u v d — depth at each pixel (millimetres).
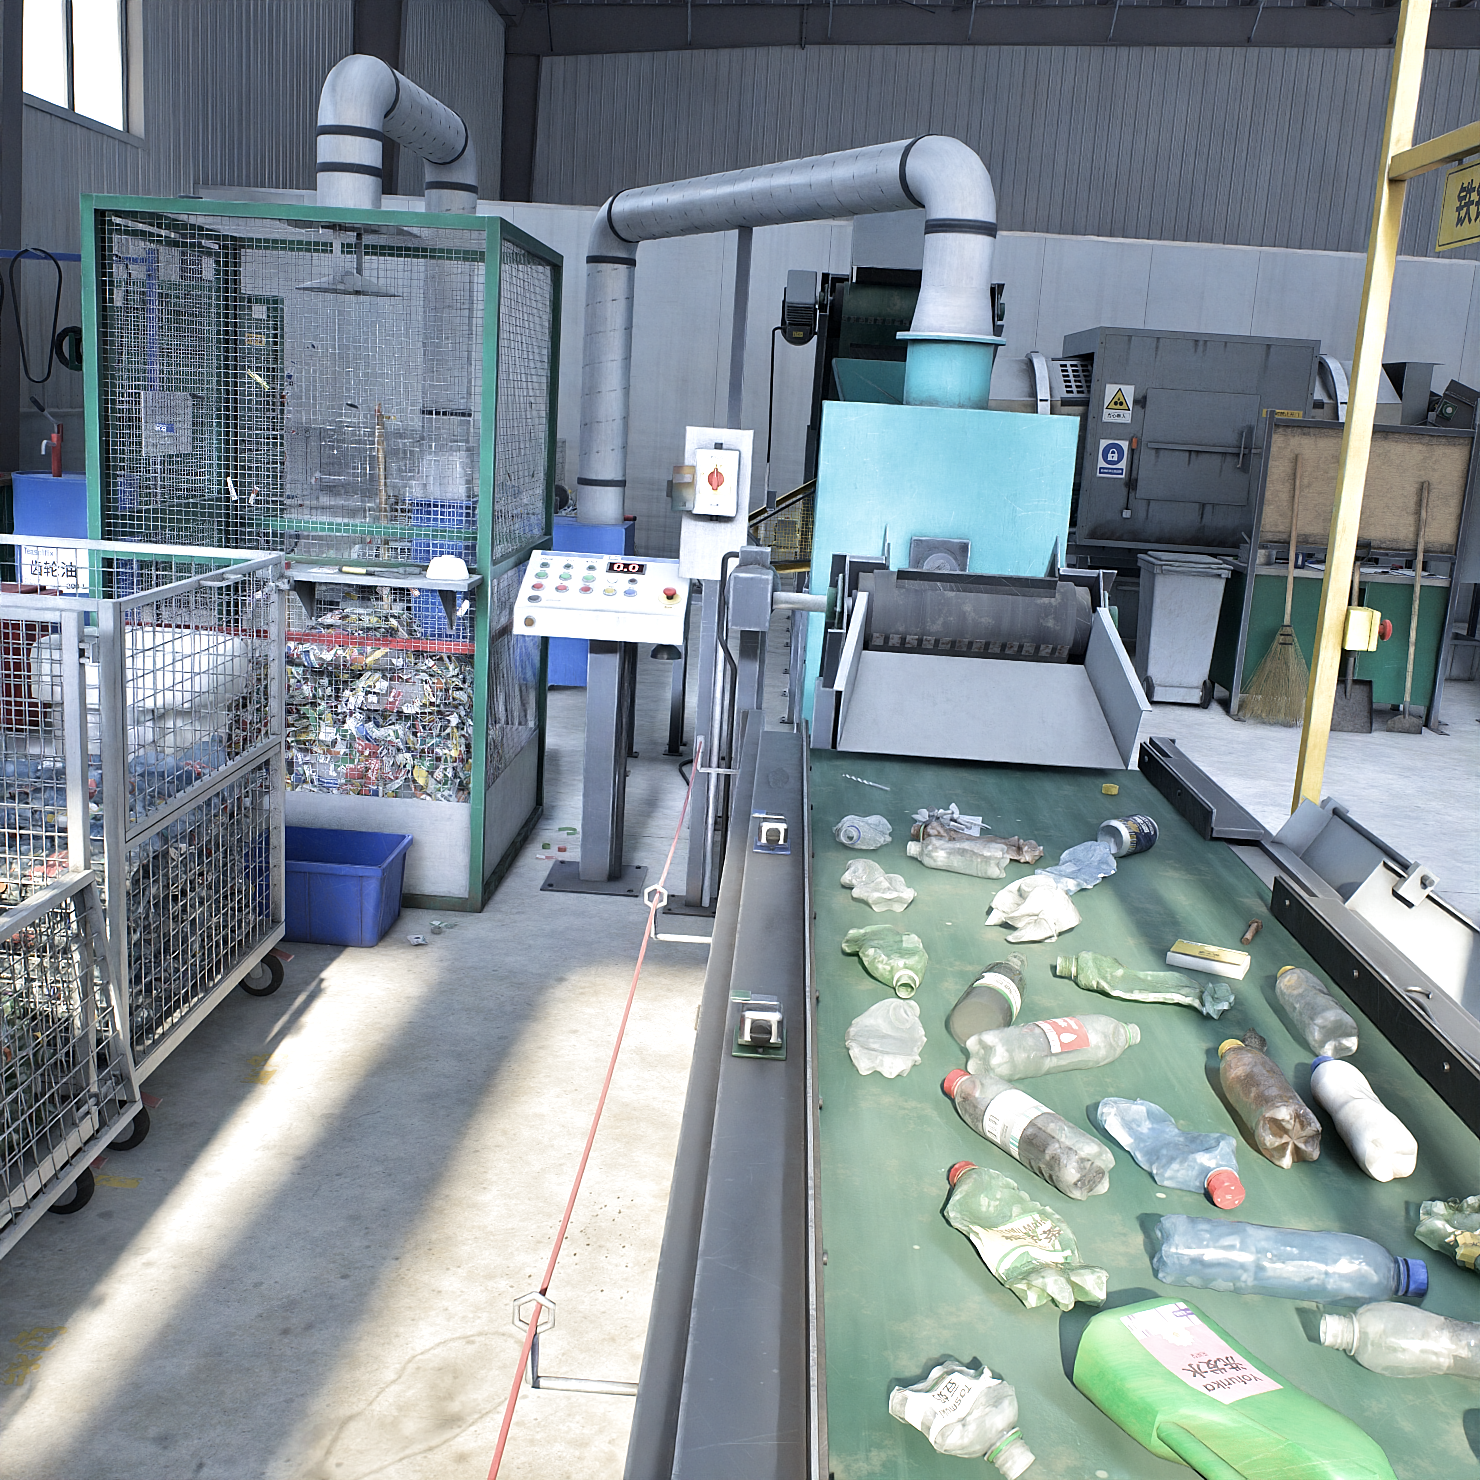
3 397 10164
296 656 4979
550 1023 3998
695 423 14293
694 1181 1477
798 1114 1589
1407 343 13901
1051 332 14003
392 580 4372
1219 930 2353
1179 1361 1149
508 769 5254
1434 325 13860
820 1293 1216
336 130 4814
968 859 2647
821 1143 1595
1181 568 8843
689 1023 4054
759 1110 1593
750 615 3597
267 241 5533
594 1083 3667
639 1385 1166
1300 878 2612
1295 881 2632
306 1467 2313
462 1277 2835
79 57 11997
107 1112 3177
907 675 3470
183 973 3516
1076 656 3831
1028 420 4400
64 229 11667
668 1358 1202
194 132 13982
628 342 6435
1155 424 10317
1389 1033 1955
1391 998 1957
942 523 4469
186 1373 2512
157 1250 2857
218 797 3840
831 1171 1538
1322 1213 1513
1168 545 10480
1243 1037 1892
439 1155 3278
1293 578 8798
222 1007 3968
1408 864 2474
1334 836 2762
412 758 4943
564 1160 3291
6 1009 2876
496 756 5029
